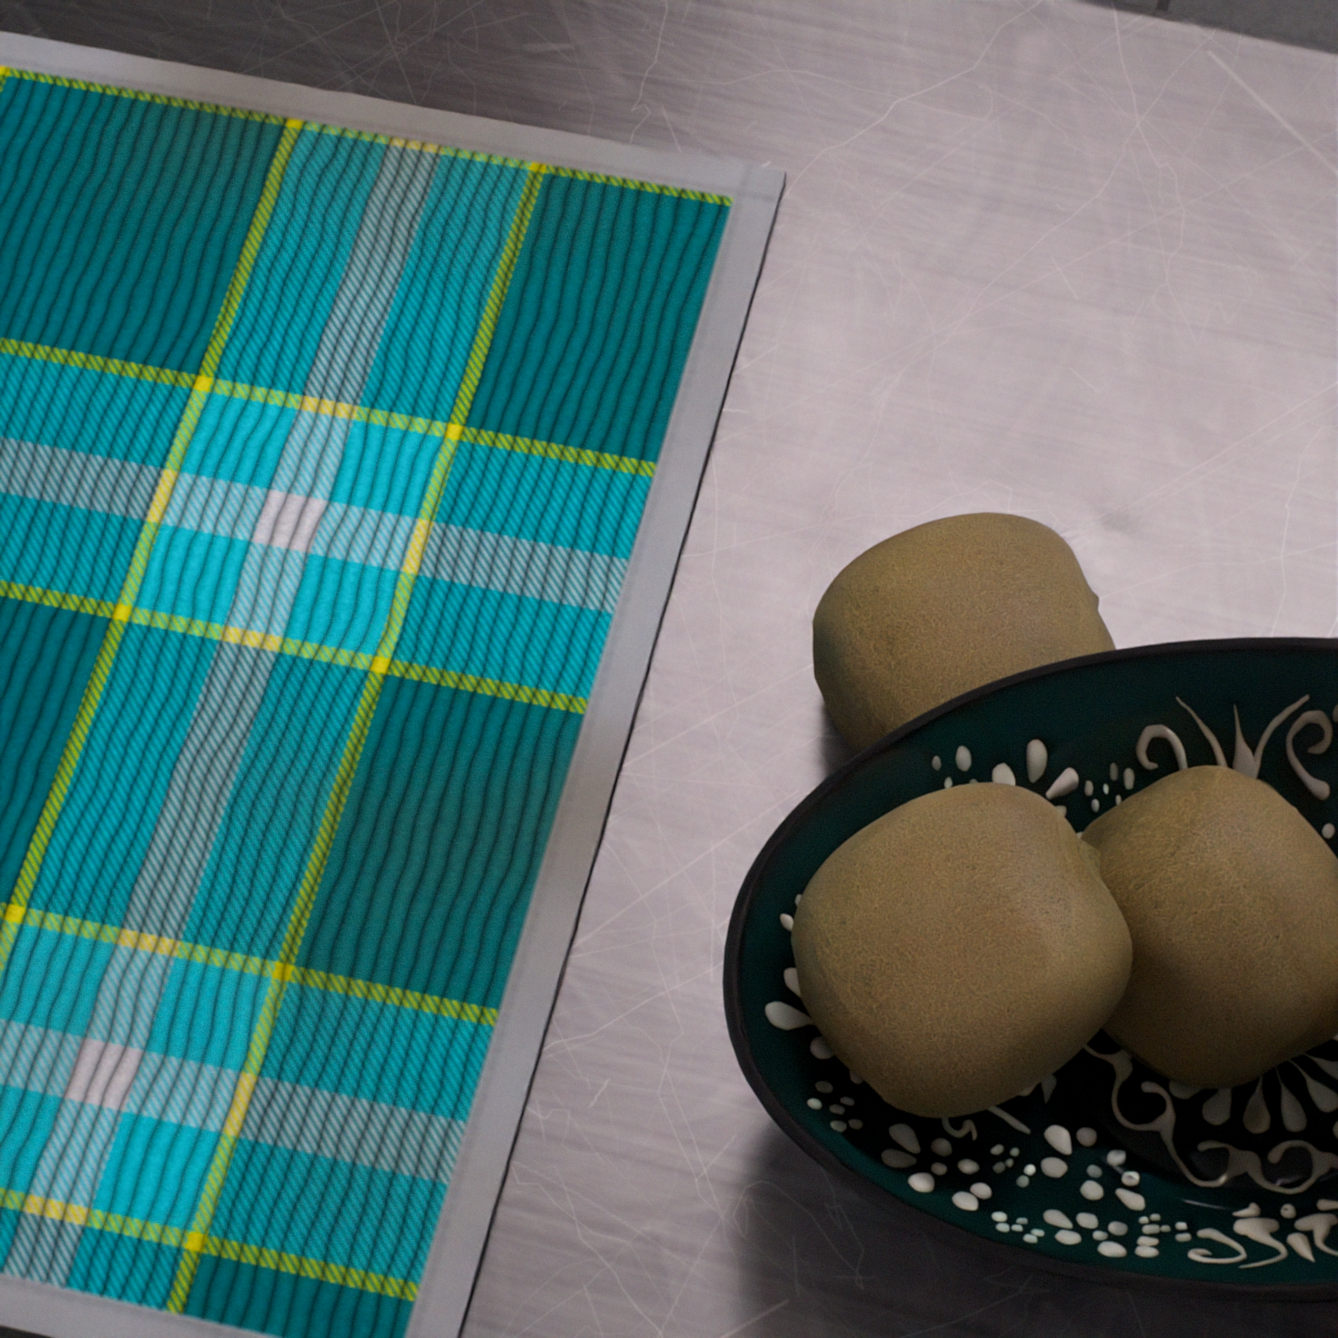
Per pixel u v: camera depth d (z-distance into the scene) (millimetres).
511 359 638
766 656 612
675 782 602
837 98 662
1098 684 557
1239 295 638
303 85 667
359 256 649
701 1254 566
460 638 614
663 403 632
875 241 647
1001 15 668
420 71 670
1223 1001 533
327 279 648
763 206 649
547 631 613
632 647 611
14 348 645
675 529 621
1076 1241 529
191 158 661
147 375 641
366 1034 583
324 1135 576
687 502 623
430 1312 562
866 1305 561
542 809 599
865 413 632
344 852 598
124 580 623
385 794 602
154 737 609
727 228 647
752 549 621
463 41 672
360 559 622
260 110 665
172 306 647
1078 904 517
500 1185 571
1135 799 544
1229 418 627
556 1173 573
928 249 646
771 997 540
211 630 618
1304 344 632
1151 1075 565
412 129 661
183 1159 576
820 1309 561
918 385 634
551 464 628
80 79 671
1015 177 652
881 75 663
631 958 589
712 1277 564
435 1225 568
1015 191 650
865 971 516
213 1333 563
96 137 665
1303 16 1760
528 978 586
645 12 673
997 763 562
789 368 637
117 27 679
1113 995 520
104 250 653
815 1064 540
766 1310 561
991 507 622
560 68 668
